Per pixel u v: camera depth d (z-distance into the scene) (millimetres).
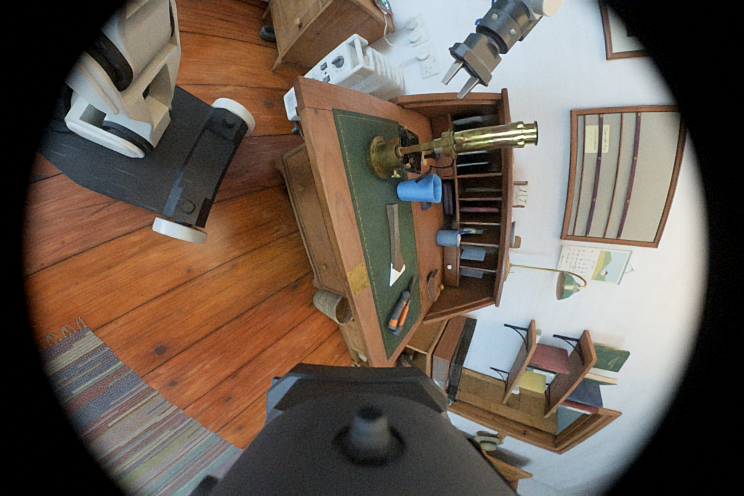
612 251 477
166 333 569
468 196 684
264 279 935
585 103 379
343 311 1219
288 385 96
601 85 320
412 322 626
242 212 813
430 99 417
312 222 904
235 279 813
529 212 670
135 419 415
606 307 543
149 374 497
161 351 547
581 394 606
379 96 806
